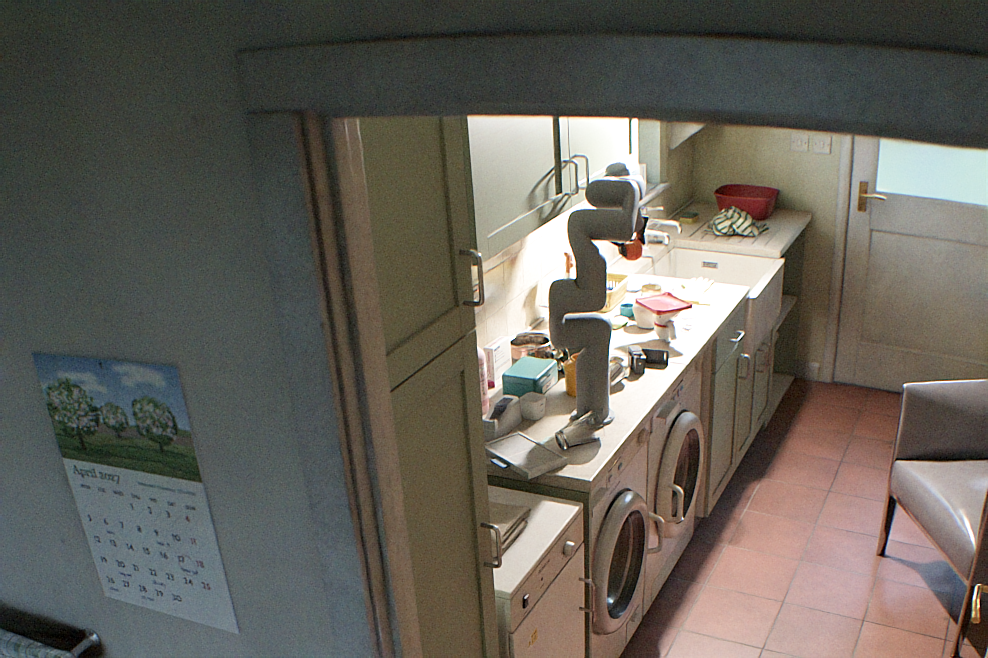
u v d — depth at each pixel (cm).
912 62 72.1
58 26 109.8
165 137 113.0
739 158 469.7
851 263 473.8
